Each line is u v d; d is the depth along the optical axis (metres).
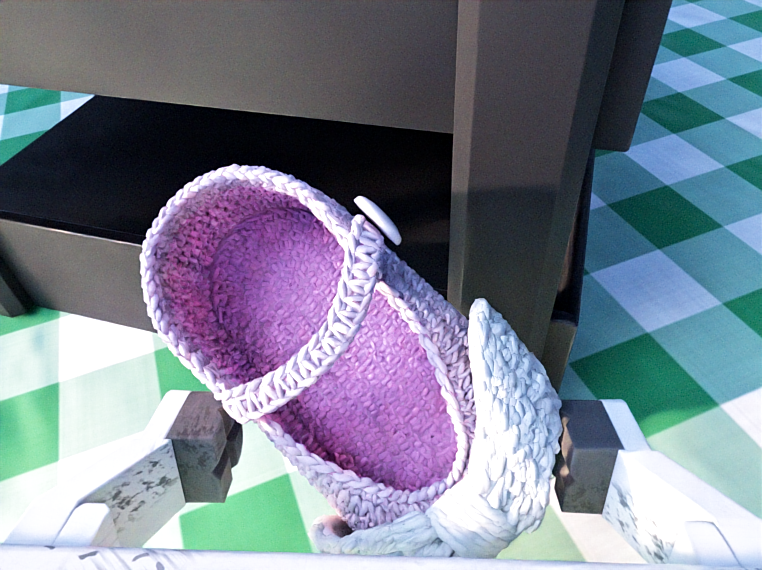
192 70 0.152
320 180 0.329
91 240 0.222
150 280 0.116
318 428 0.145
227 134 0.373
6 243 0.243
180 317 0.124
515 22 0.108
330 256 0.146
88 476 0.101
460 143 0.133
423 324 0.115
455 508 0.104
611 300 0.257
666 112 0.368
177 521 0.198
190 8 0.139
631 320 0.249
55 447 0.221
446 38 0.125
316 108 0.148
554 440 0.107
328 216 0.112
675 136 0.348
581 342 0.242
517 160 0.129
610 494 0.112
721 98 0.377
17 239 0.238
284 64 0.142
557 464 0.123
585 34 0.106
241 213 0.141
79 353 0.254
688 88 0.388
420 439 0.145
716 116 0.361
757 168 0.320
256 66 0.145
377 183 0.324
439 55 0.128
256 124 0.380
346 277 0.107
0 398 0.239
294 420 0.142
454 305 0.171
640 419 0.215
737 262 0.270
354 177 0.330
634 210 0.301
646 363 0.232
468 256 0.153
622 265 0.273
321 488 0.123
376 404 0.146
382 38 0.130
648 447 0.108
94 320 0.268
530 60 0.112
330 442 0.145
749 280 0.261
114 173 0.348
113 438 0.223
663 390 0.223
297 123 0.377
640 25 0.112
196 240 0.133
